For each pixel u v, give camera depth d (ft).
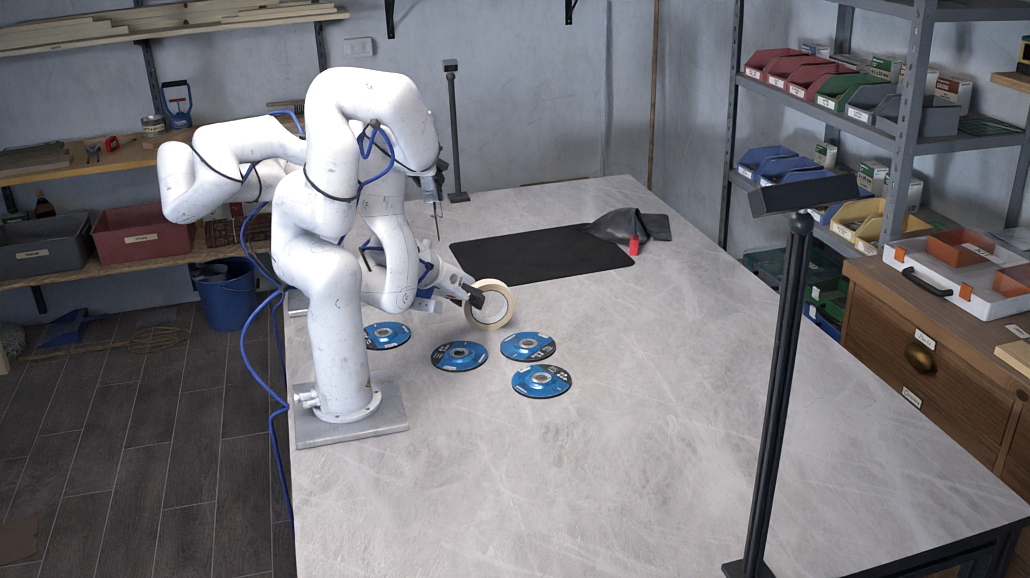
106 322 12.041
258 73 11.387
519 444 4.573
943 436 4.456
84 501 8.389
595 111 12.987
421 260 4.925
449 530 3.975
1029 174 6.466
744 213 11.354
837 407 4.760
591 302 6.065
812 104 7.123
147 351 11.230
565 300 6.107
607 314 5.891
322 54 11.431
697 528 3.920
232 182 5.004
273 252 4.565
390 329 5.726
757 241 11.118
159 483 8.652
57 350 11.318
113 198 11.578
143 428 9.573
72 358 11.104
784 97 7.477
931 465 4.239
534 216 7.636
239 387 10.336
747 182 8.422
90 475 8.783
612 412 4.815
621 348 5.463
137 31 10.241
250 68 11.327
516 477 4.319
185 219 5.213
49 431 9.544
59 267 10.493
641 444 4.532
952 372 5.288
